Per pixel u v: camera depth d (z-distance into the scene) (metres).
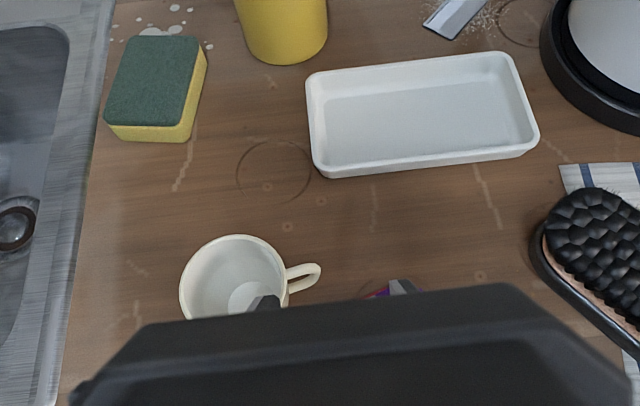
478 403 0.067
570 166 0.350
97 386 0.087
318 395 0.074
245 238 0.278
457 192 0.348
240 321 0.104
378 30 0.426
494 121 0.370
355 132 0.374
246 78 0.411
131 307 0.326
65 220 0.356
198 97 0.399
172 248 0.344
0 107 0.556
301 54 0.402
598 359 0.087
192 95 0.386
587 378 0.086
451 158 0.336
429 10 0.432
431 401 0.069
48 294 0.332
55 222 0.358
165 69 0.380
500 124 0.368
